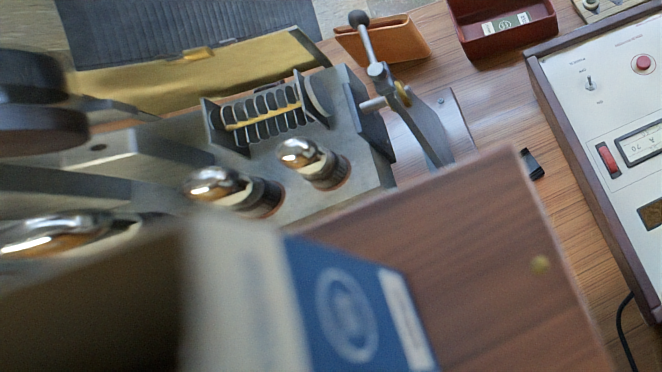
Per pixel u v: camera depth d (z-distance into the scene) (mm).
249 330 87
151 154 389
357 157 444
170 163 401
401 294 162
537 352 164
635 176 536
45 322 97
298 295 103
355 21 438
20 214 400
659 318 458
